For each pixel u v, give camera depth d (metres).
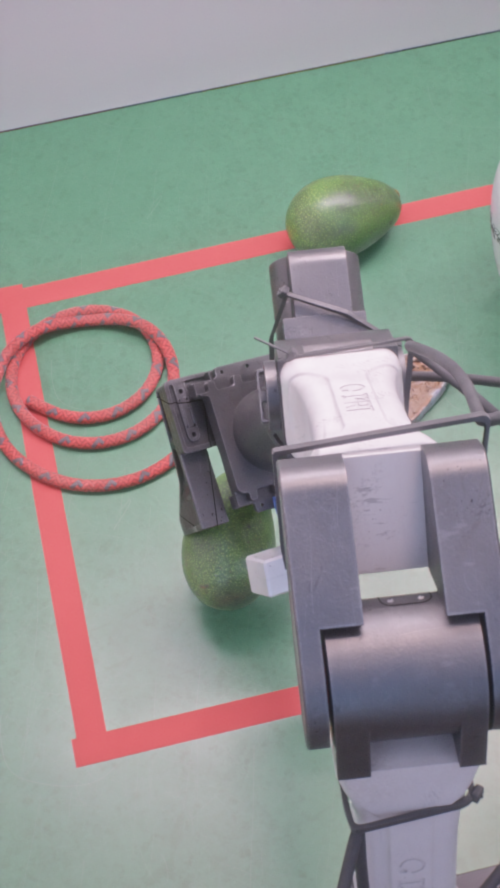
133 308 1.318
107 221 1.374
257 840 1.059
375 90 1.445
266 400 0.910
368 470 0.688
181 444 1.028
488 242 1.338
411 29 1.454
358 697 0.652
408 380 0.861
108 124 1.439
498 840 1.050
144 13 1.367
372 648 0.654
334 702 0.652
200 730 1.105
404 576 1.164
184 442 1.030
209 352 1.289
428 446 0.679
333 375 0.813
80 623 1.156
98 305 1.310
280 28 1.416
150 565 1.181
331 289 0.939
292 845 1.056
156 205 1.381
